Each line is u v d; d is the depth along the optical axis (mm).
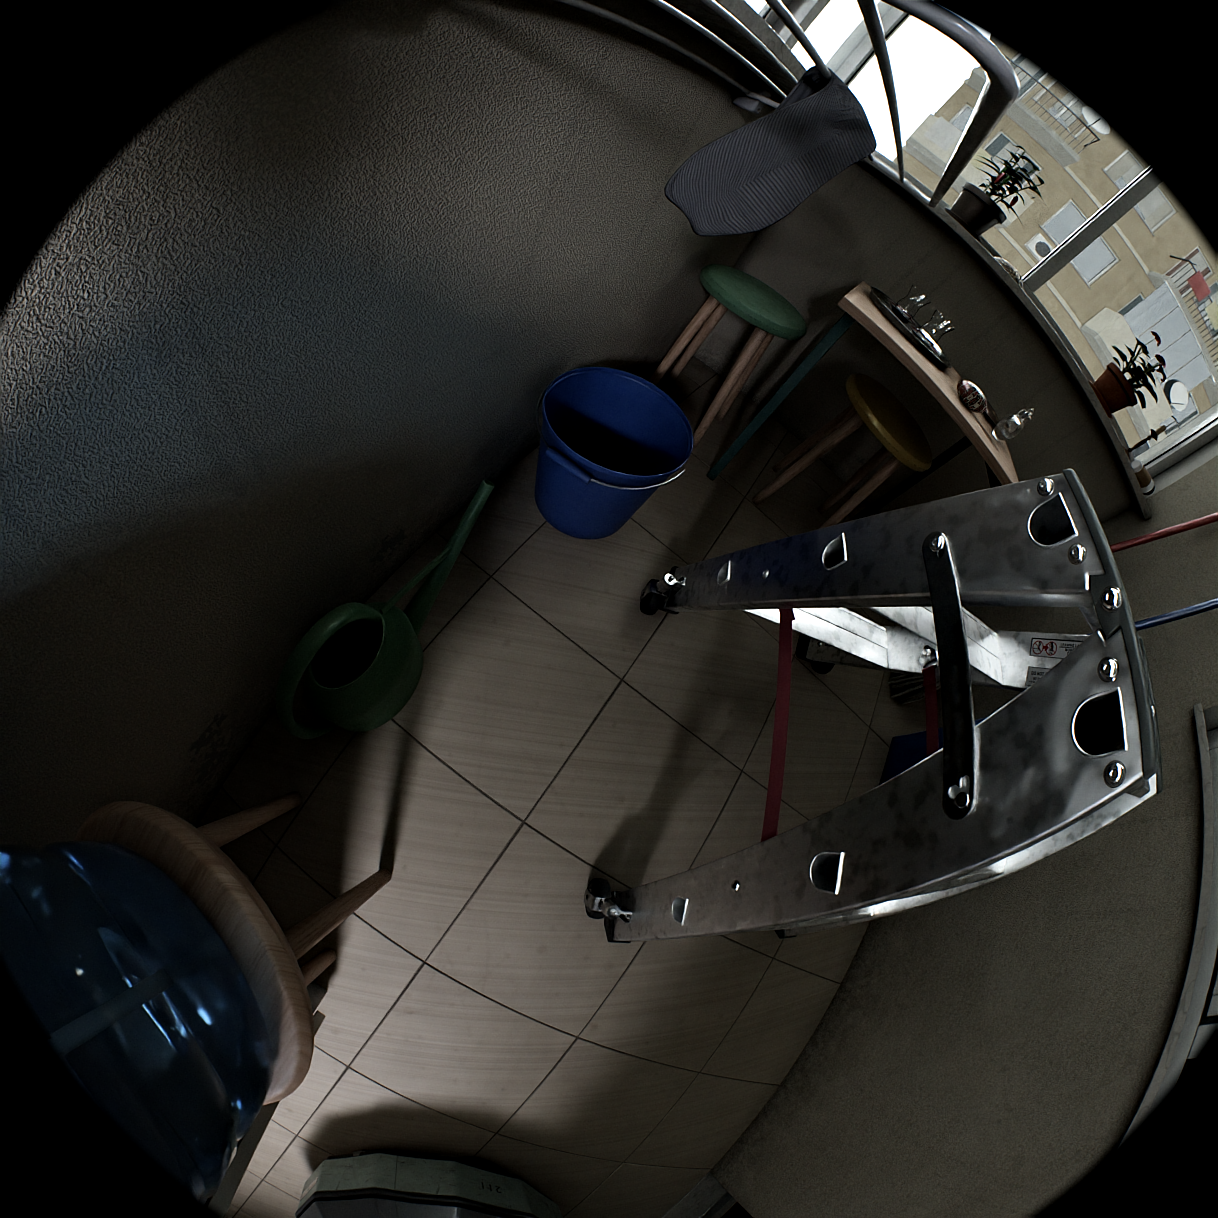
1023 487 201
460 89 114
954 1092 318
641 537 964
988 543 231
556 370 718
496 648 774
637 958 676
